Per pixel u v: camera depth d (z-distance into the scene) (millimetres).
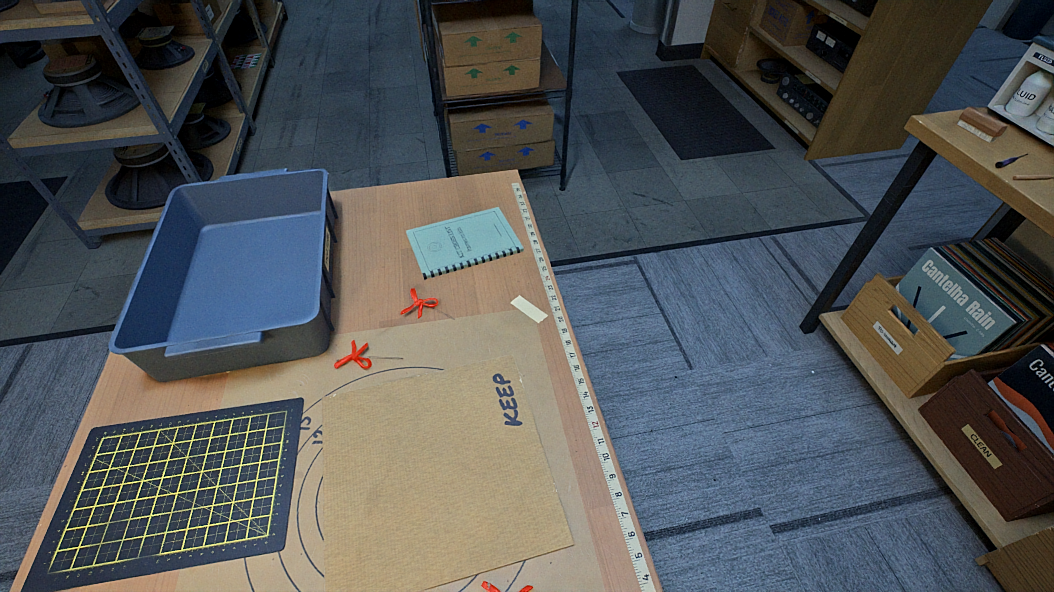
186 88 2189
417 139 2879
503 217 1042
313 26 4016
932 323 1611
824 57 2643
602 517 649
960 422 1437
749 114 3047
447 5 2146
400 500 660
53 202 2082
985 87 3262
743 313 2000
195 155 2508
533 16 2058
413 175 2643
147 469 692
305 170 998
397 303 896
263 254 977
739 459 1597
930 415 1529
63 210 2115
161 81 2226
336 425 733
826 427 1669
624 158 2738
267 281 928
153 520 646
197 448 712
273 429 731
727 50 3247
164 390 779
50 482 1560
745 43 3087
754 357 1858
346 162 2727
